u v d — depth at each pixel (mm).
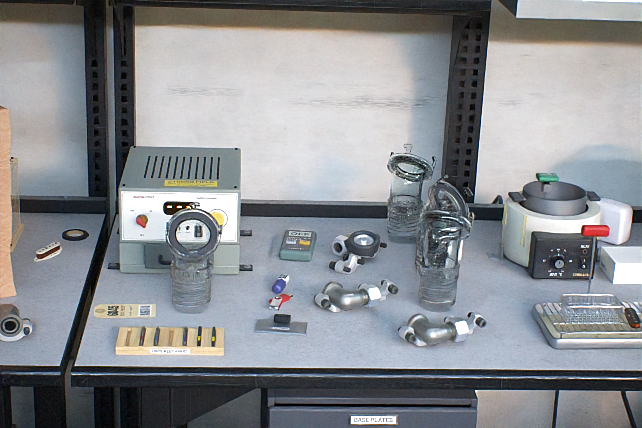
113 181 2845
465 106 2689
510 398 3103
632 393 3118
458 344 2160
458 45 2577
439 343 2161
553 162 2893
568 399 3113
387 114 2829
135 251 2373
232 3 2332
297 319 2230
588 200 2550
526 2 2251
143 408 2121
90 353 2072
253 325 2199
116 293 2306
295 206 2717
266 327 2185
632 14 2271
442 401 2116
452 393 2134
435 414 2106
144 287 2337
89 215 2687
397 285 2394
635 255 2469
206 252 2174
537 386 2071
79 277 2369
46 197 2690
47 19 2708
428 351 2130
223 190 2342
